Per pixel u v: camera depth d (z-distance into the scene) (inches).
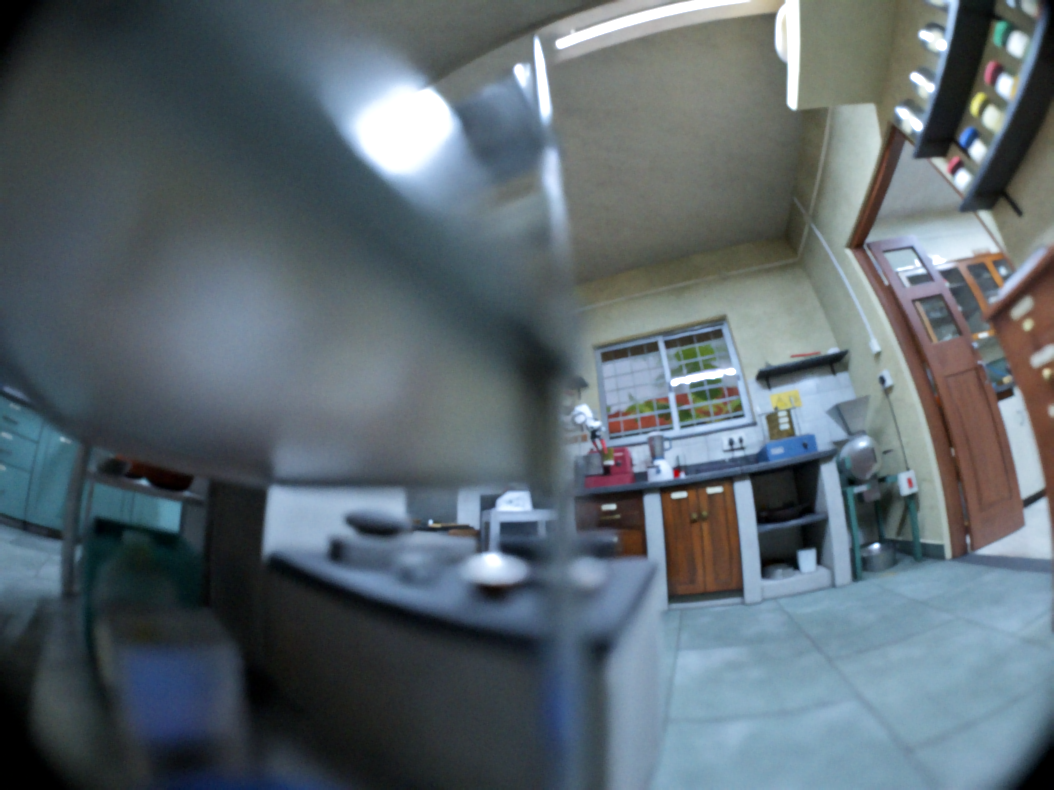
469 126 21.62
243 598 24.33
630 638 14.55
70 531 12.68
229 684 8.01
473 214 7.68
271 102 3.83
